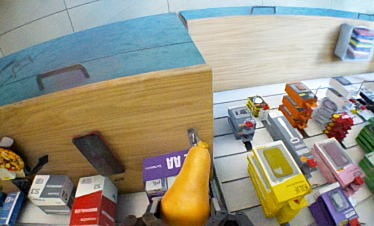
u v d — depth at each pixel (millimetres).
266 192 420
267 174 424
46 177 458
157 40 533
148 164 446
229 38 775
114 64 424
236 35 770
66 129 373
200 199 218
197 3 1008
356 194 441
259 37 785
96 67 426
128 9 975
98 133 385
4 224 413
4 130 346
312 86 911
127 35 636
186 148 459
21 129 353
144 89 343
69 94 325
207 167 231
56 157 423
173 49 454
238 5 1037
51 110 337
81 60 490
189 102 375
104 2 925
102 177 477
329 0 1031
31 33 933
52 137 381
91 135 381
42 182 443
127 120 382
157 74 340
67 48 645
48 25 932
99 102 345
